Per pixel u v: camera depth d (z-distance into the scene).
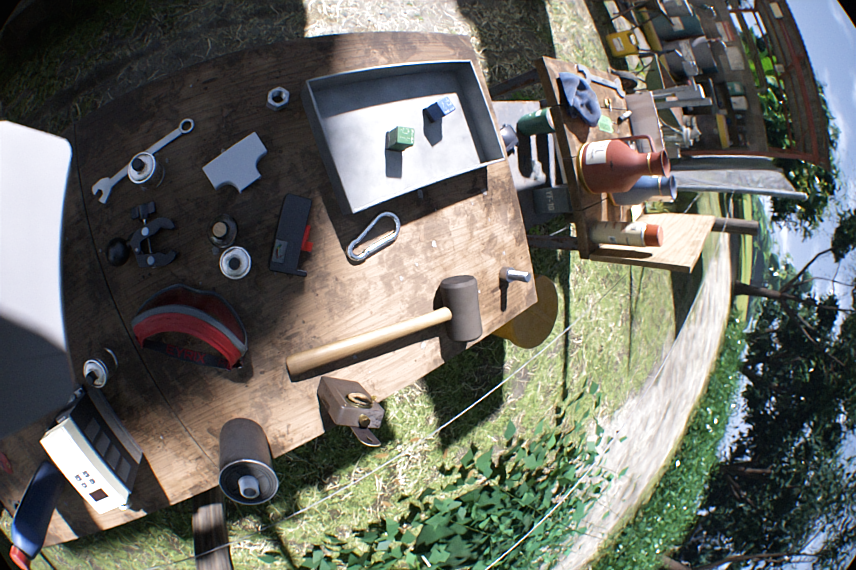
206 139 0.318
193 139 0.307
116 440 0.248
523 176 1.168
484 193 0.577
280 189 0.390
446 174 0.524
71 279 0.228
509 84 0.768
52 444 0.134
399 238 0.500
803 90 1.131
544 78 0.658
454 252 0.560
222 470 0.280
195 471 0.355
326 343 0.460
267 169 0.374
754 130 2.965
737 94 2.802
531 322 1.410
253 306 0.394
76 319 0.238
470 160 0.546
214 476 0.374
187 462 0.348
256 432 0.373
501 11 1.537
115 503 0.183
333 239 0.443
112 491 0.184
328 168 0.406
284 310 0.419
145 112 0.254
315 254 0.432
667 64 3.162
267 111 0.355
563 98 0.679
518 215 0.634
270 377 0.418
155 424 0.319
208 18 0.743
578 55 2.033
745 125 3.093
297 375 0.441
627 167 0.635
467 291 0.508
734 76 2.752
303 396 0.450
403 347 0.534
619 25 2.535
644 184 0.738
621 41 2.185
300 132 0.388
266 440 0.388
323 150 0.391
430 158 0.502
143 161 0.236
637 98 0.848
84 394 0.220
